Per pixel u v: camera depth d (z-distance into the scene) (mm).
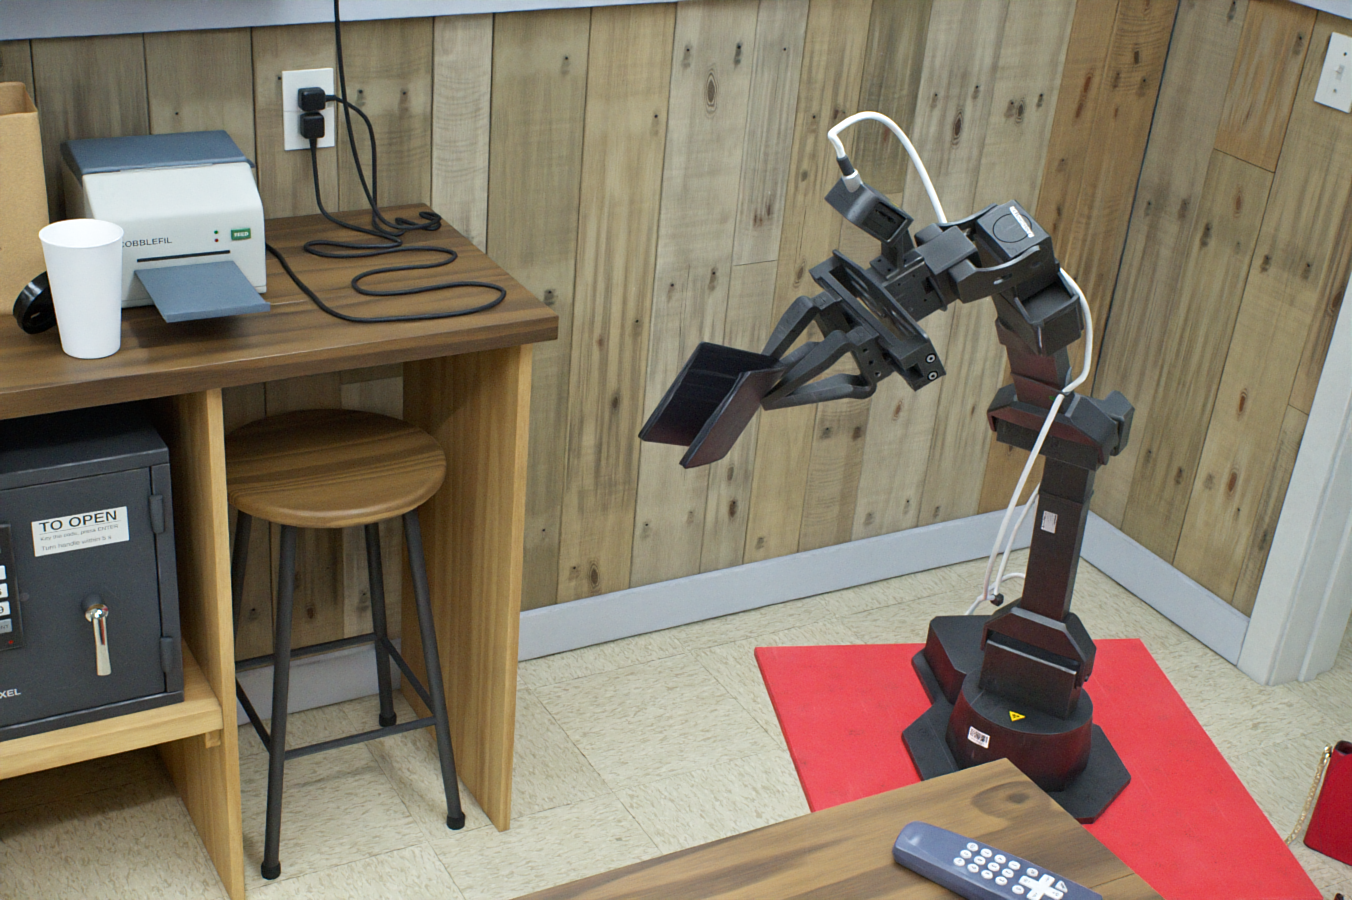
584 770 2882
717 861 1349
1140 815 1738
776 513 3267
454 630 2748
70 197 2297
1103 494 3516
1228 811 1752
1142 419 3383
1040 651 1733
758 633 3269
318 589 2889
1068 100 3115
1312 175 2935
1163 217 3243
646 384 2994
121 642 2310
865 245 3063
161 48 2367
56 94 2336
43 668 2276
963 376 3317
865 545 3388
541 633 3127
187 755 2661
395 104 2554
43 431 2226
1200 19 3086
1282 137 2974
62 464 2155
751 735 2992
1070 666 1713
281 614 2460
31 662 2264
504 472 2455
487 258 2460
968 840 1356
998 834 1397
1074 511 1624
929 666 1928
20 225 2149
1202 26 3084
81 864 2620
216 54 2404
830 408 3204
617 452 3034
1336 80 2853
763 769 2913
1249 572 3212
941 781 1452
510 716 2631
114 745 2344
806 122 2886
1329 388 2961
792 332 1292
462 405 2550
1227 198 3100
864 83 2902
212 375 2118
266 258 2412
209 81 2417
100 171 2204
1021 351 1400
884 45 2884
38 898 2553
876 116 1253
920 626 3323
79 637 2278
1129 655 1988
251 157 2494
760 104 2831
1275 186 3006
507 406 2404
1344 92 2843
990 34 2970
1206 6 3069
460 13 2510
